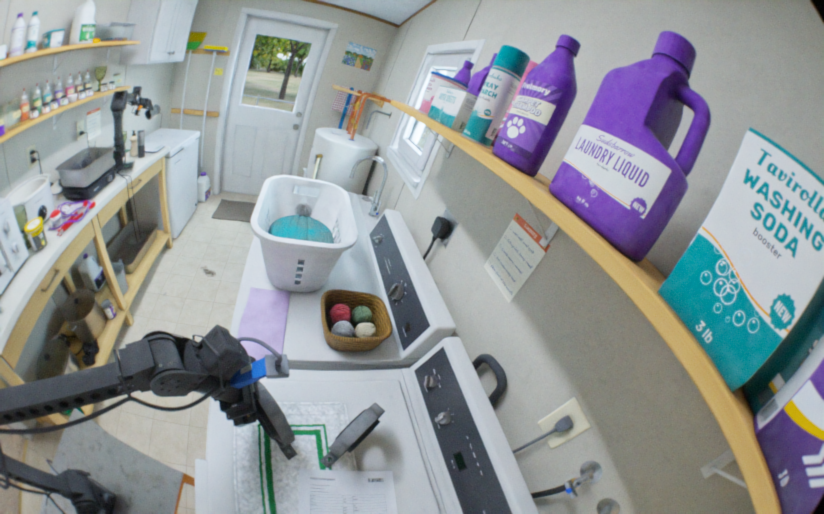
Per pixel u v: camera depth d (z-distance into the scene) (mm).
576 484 315
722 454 125
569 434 420
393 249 1053
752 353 73
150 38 871
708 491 113
